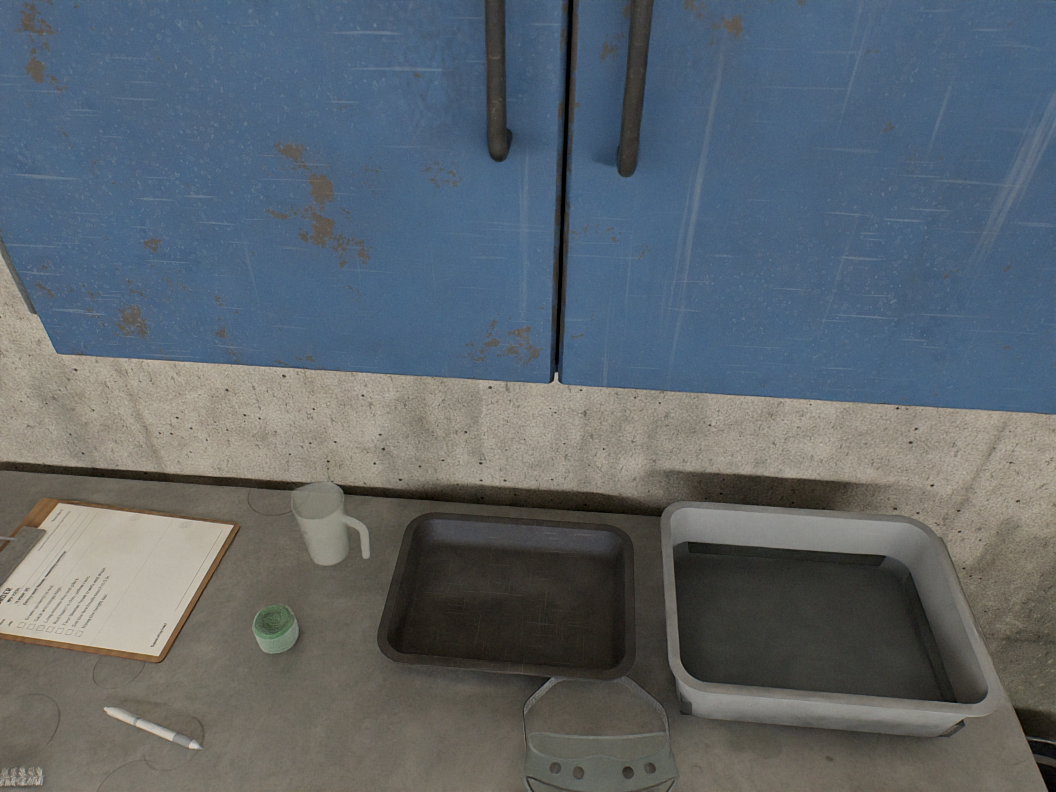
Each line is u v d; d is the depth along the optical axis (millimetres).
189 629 1004
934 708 824
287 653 979
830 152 511
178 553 1094
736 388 645
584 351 634
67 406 1156
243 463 1204
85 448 1213
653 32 474
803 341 609
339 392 1091
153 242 602
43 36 507
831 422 1049
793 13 460
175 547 1102
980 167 509
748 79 486
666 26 471
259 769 868
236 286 622
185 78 517
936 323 588
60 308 652
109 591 1044
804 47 472
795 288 579
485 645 985
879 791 855
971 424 1031
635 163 485
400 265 596
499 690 943
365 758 878
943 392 629
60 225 599
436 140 529
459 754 882
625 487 1165
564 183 857
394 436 1138
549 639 993
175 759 875
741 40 472
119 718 905
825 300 584
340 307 626
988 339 593
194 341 663
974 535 1167
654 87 494
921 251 551
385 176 550
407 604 1024
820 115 497
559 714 920
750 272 574
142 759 875
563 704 930
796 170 521
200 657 973
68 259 619
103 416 1163
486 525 1097
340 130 531
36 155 563
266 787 853
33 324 1059
